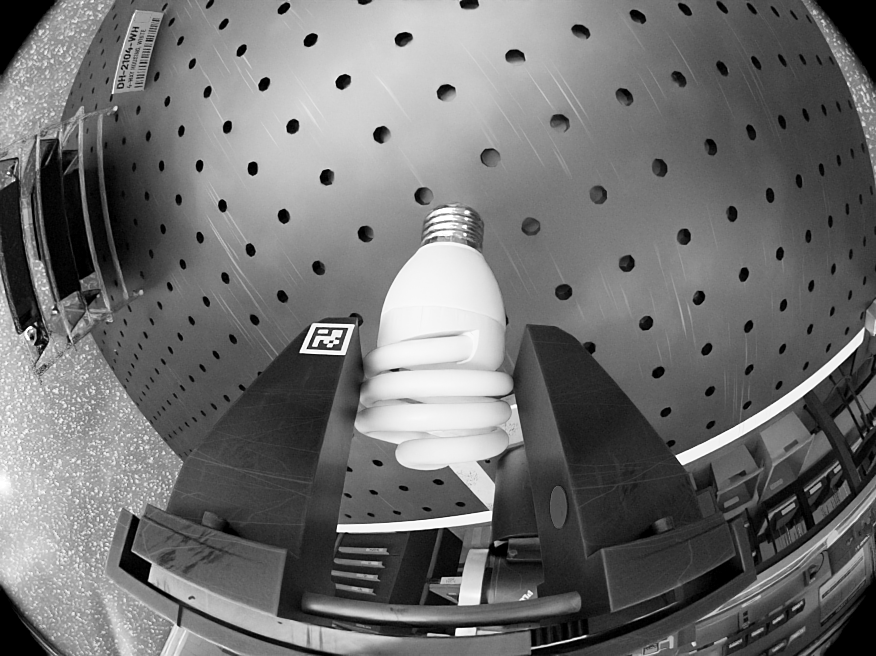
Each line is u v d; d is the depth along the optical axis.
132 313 0.351
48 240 0.142
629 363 0.236
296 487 0.058
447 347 0.102
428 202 0.221
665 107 0.139
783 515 1.119
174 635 0.282
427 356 0.101
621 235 0.192
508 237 0.211
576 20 0.123
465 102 0.171
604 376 0.086
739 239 0.164
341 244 0.237
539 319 0.235
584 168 0.177
